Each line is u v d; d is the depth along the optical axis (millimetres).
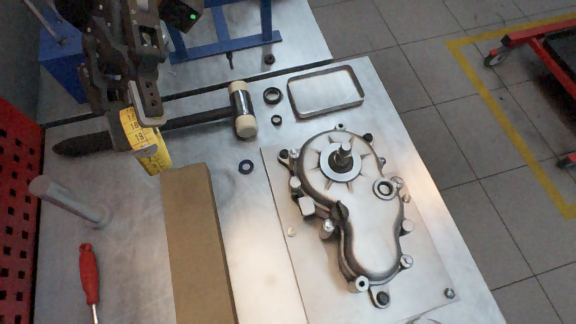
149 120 248
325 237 419
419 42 1857
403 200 470
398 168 505
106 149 518
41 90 596
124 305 416
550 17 1952
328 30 1899
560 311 1232
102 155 513
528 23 1928
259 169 503
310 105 556
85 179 495
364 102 561
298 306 416
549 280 1281
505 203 1424
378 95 568
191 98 564
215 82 605
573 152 1539
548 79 1738
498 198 1435
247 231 460
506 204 1422
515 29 1905
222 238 454
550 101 1673
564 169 1499
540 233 1365
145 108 244
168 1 329
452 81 1730
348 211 382
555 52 1526
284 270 436
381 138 519
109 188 488
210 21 678
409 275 426
